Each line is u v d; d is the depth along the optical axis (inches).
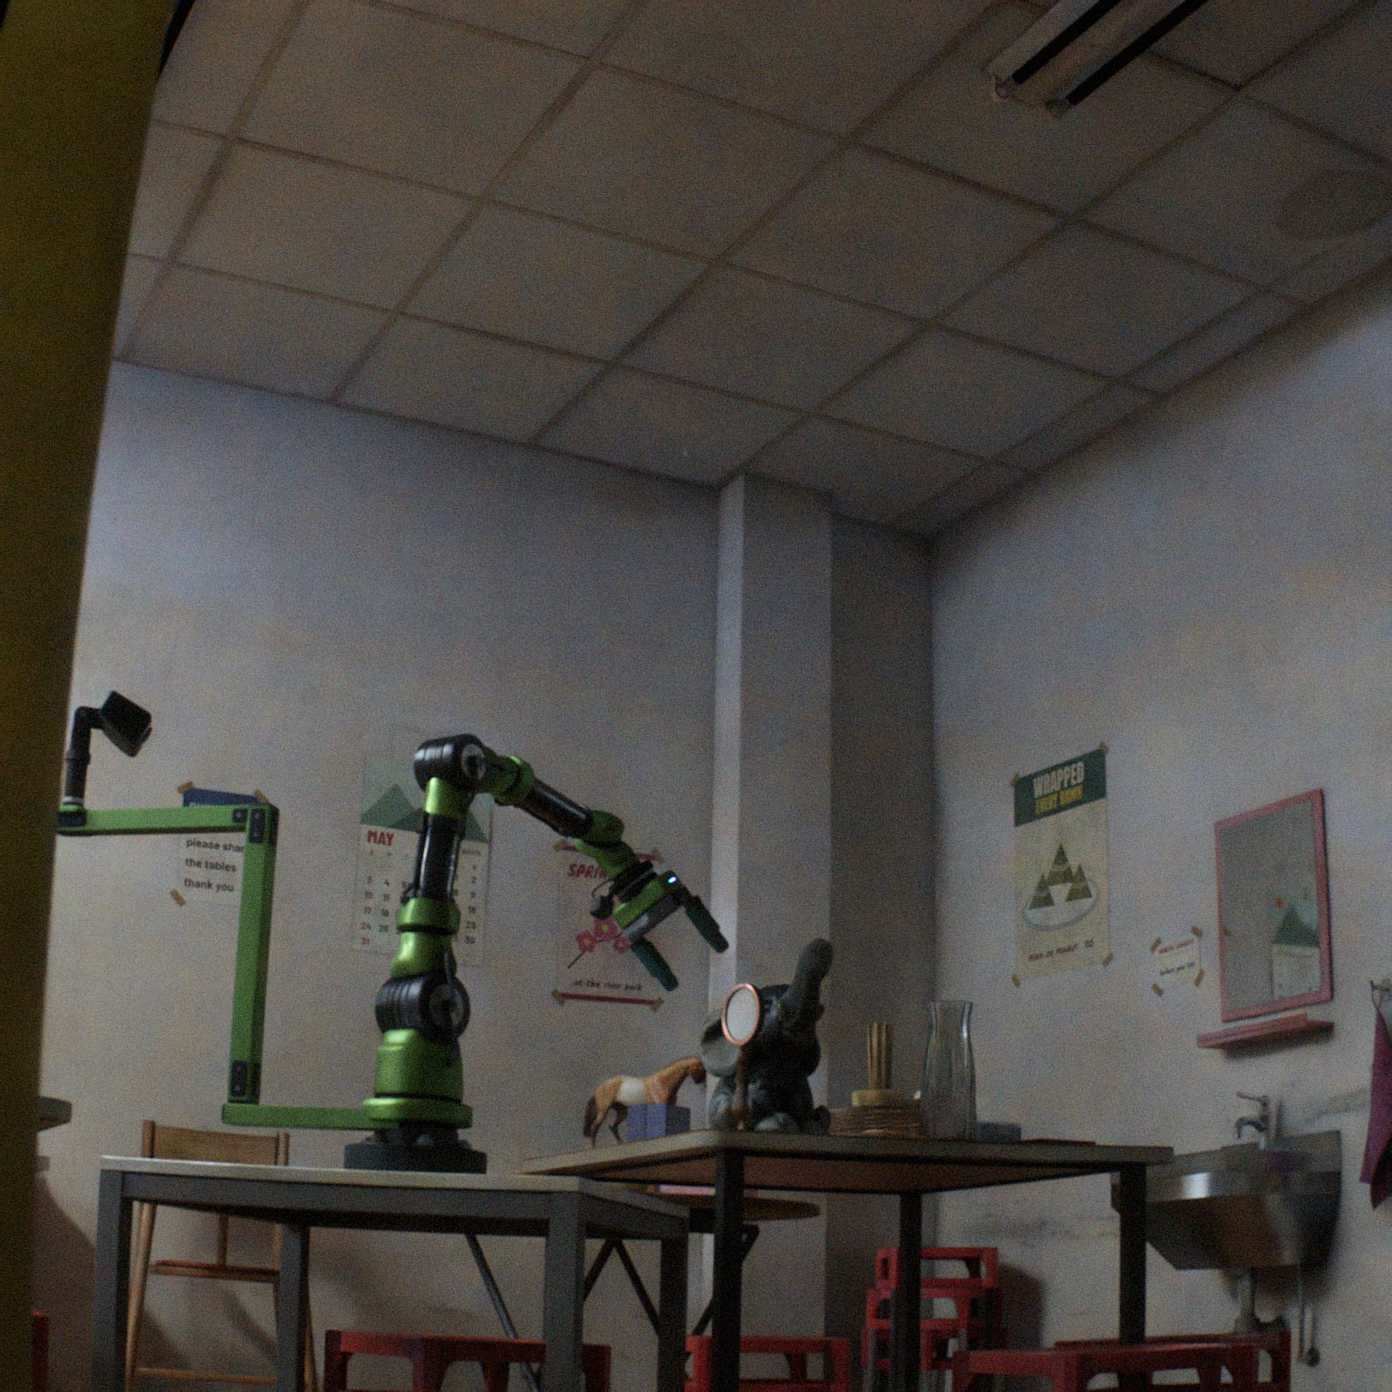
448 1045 89.31
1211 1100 178.40
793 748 217.69
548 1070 200.53
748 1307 196.81
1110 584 206.81
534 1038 200.81
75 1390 169.21
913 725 233.35
